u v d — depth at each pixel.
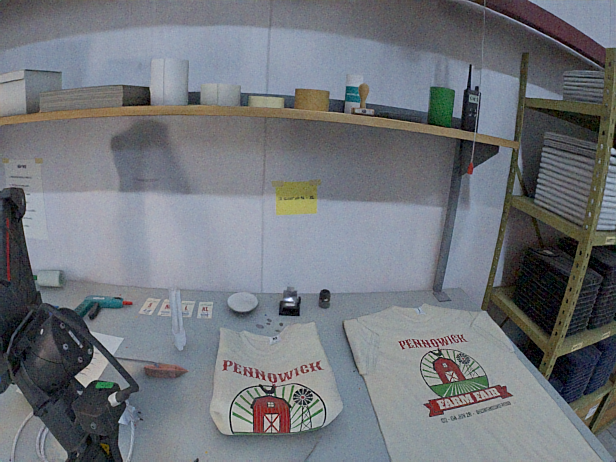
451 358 0.838
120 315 0.905
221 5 0.894
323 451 0.581
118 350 0.766
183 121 0.976
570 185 0.877
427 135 1.082
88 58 0.874
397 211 1.145
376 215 1.139
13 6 0.762
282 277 1.160
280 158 1.046
